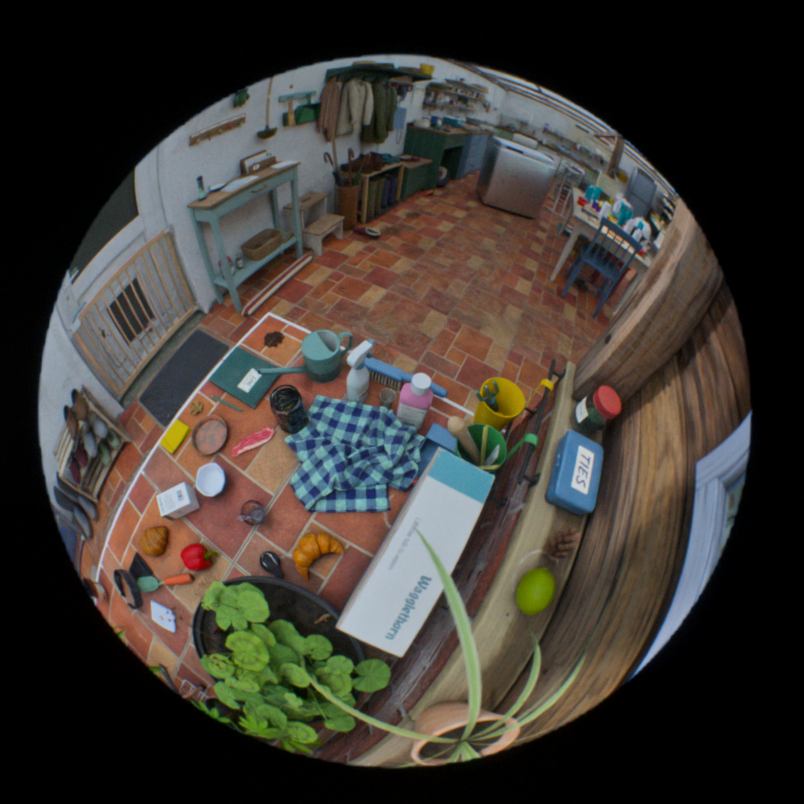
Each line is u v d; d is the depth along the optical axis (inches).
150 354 60.19
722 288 6.70
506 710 9.76
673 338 12.68
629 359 16.22
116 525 24.13
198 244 56.08
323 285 79.91
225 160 44.38
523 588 13.72
